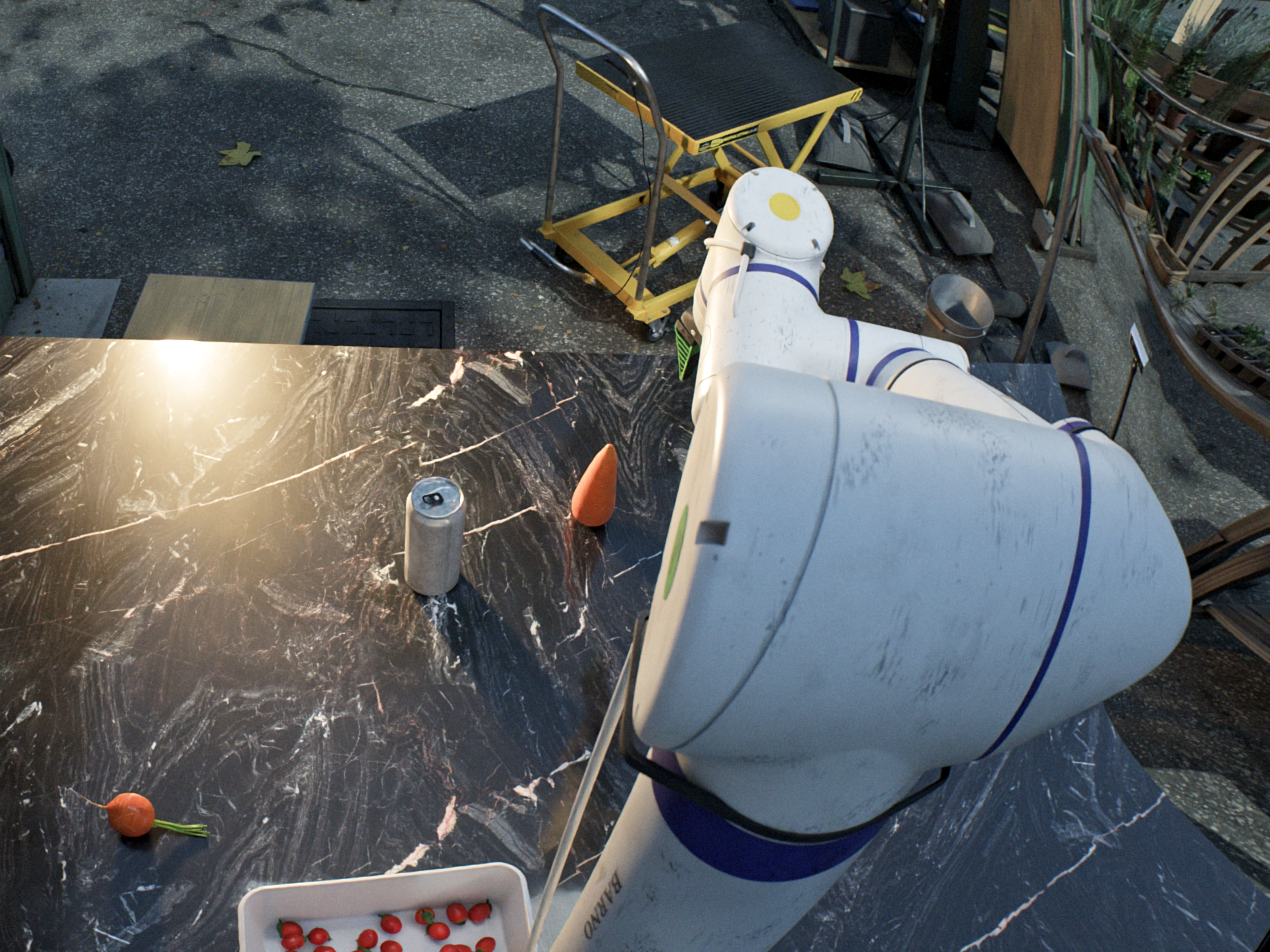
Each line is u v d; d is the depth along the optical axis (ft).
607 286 9.201
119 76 13.346
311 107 12.457
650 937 1.084
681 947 1.051
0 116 12.786
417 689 3.819
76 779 3.564
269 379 5.096
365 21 14.195
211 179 11.399
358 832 3.385
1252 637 4.684
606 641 3.913
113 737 3.702
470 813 3.414
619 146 11.602
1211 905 2.231
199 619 4.099
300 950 3.029
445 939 3.032
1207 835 4.229
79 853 3.328
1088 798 2.496
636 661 1.131
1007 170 11.324
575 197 10.876
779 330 2.561
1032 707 0.702
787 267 2.661
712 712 0.834
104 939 3.057
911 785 0.873
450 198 10.936
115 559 4.333
